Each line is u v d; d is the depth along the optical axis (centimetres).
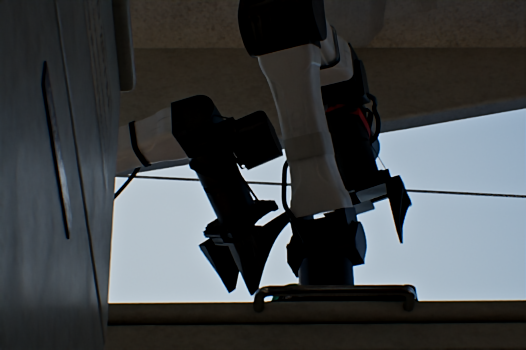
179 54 278.3
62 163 73.5
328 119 182.9
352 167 180.0
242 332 148.0
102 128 98.1
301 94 159.8
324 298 150.5
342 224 157.8
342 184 162.3
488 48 280.8
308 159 159.3
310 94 159.7
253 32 160.9
